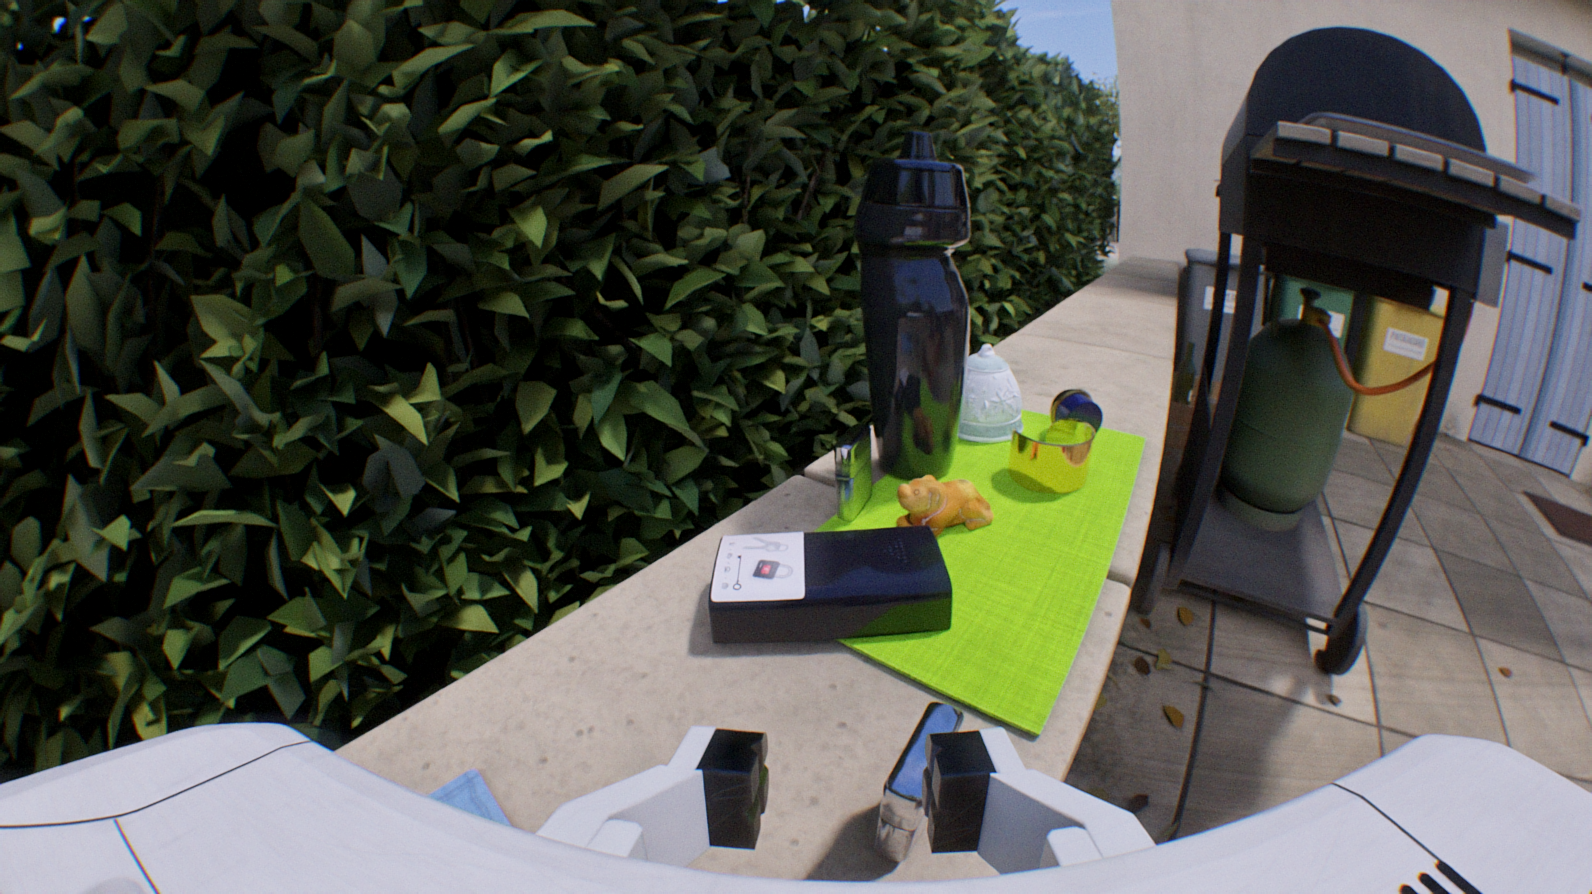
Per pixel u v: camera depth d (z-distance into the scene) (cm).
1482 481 84.6
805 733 19.7
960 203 28.5
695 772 7.2
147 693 15.6
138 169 15.1
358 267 30.9
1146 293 112.5
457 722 19.9
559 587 48.7
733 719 20.6
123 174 16.3
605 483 51.6
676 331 50.5
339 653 25.2
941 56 69.1
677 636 25.5
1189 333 180.2
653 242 51.0
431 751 18.1
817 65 59.1
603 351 46.6
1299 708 55.3
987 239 98.0
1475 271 27.3
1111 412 46.2
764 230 67.0
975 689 20.2
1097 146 192.8
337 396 28.1
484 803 15.8
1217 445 68.2
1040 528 30.2
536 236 34.1
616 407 51.3
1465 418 109.4
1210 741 57.4
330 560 26.5
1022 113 109.1
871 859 14.3
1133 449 38.1
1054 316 87.3
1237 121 56.5
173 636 18.3
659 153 52.8
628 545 53.2
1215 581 74.7
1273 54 39.0
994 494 34.4
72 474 17.1
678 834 6.8
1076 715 18.3
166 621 18.6
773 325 69.3
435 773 17.1
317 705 29.3
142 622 18.1
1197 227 191.4
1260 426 79.0
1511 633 37.2
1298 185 45.1
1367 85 30.5
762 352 63.9
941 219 28.3
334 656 24.5
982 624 23.7
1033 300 148.5
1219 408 66.3
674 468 57.0
